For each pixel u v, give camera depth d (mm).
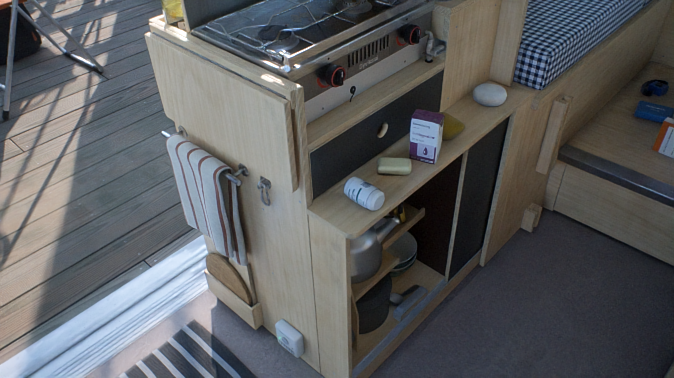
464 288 1655
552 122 1571
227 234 1266
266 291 1420
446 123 1211
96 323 1580
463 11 1197
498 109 1330
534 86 1386
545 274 1691
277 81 926
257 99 950
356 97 1115
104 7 3463
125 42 3055
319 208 1065
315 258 1148
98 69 2773
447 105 1331
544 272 1698
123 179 2101
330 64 1004
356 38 1028
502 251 1770
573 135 1849
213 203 1212
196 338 1528
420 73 1188
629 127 1879
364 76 1108
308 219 1090
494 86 1363
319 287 1201
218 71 995
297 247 1178
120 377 1439
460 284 1668
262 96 934
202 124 1144
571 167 1771
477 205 1498
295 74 943
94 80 2720
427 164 1167
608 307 1590
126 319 1592
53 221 1925
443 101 1306
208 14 1110
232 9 1149
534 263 1727
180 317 1594
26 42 2904
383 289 1436
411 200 1543
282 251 1239
